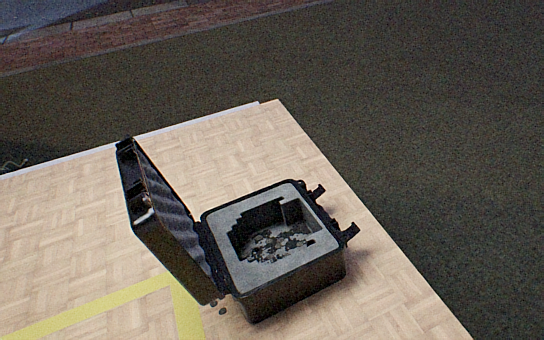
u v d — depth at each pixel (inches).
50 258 31.34
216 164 39.51
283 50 153.77
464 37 148.86
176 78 141.11
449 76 124.60
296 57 147.15
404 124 104.85
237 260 26.01
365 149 97.40
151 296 27.69
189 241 23.86
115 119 120.56
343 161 94.29
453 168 88.84
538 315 59.85
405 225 76.50
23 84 148.57
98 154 42.80
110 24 201.75
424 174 88.04
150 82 140.25
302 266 25.00
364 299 26.09
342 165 93.10
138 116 120.85
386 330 24.27
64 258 31.21
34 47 182.46
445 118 105.50
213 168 39.02
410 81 124.13
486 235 72.88
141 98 130.61
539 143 93.45
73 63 161.77
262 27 177.89
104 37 185.46
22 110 130.96
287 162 38.78
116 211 35.14
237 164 39.22
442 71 127.80
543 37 142.66
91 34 190.99
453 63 131.82
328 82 128.40
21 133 118.53
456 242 72.18
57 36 192.88
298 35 165.72
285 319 25.43
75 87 142.29
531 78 119.07
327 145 100.13
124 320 26.35
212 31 179.32
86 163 41.61
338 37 159.95
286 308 26.05
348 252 29.31
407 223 76.87
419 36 153.46
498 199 79.96
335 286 27.07
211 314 26.16
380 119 107.83
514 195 80.48
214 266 25.37
